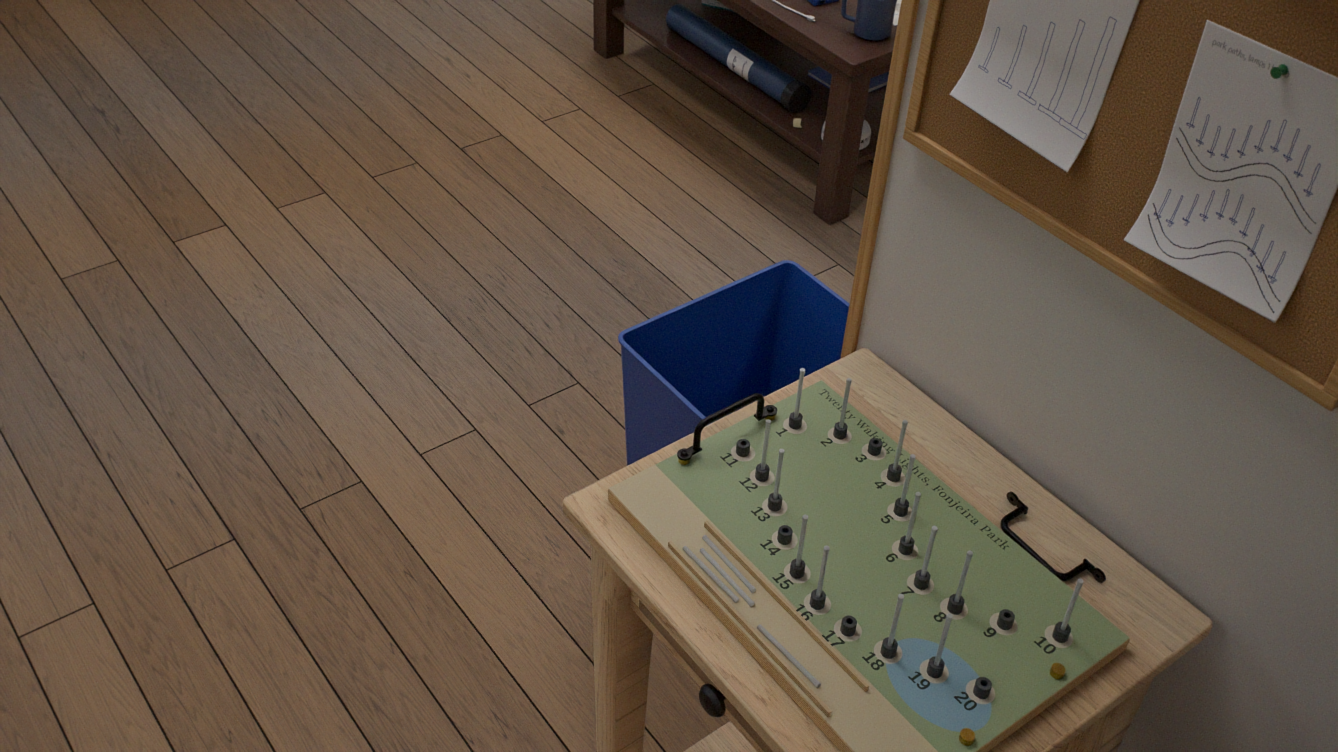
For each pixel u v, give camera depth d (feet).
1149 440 4.327
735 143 10.713
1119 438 4.429
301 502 7.612
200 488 7.655
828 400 4.903
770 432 4.759
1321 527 3.923
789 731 3.916
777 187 10.273
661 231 9.761
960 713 3.926
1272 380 3.861
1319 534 3.939
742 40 11.037
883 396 5.024
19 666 6.719
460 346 8.684
